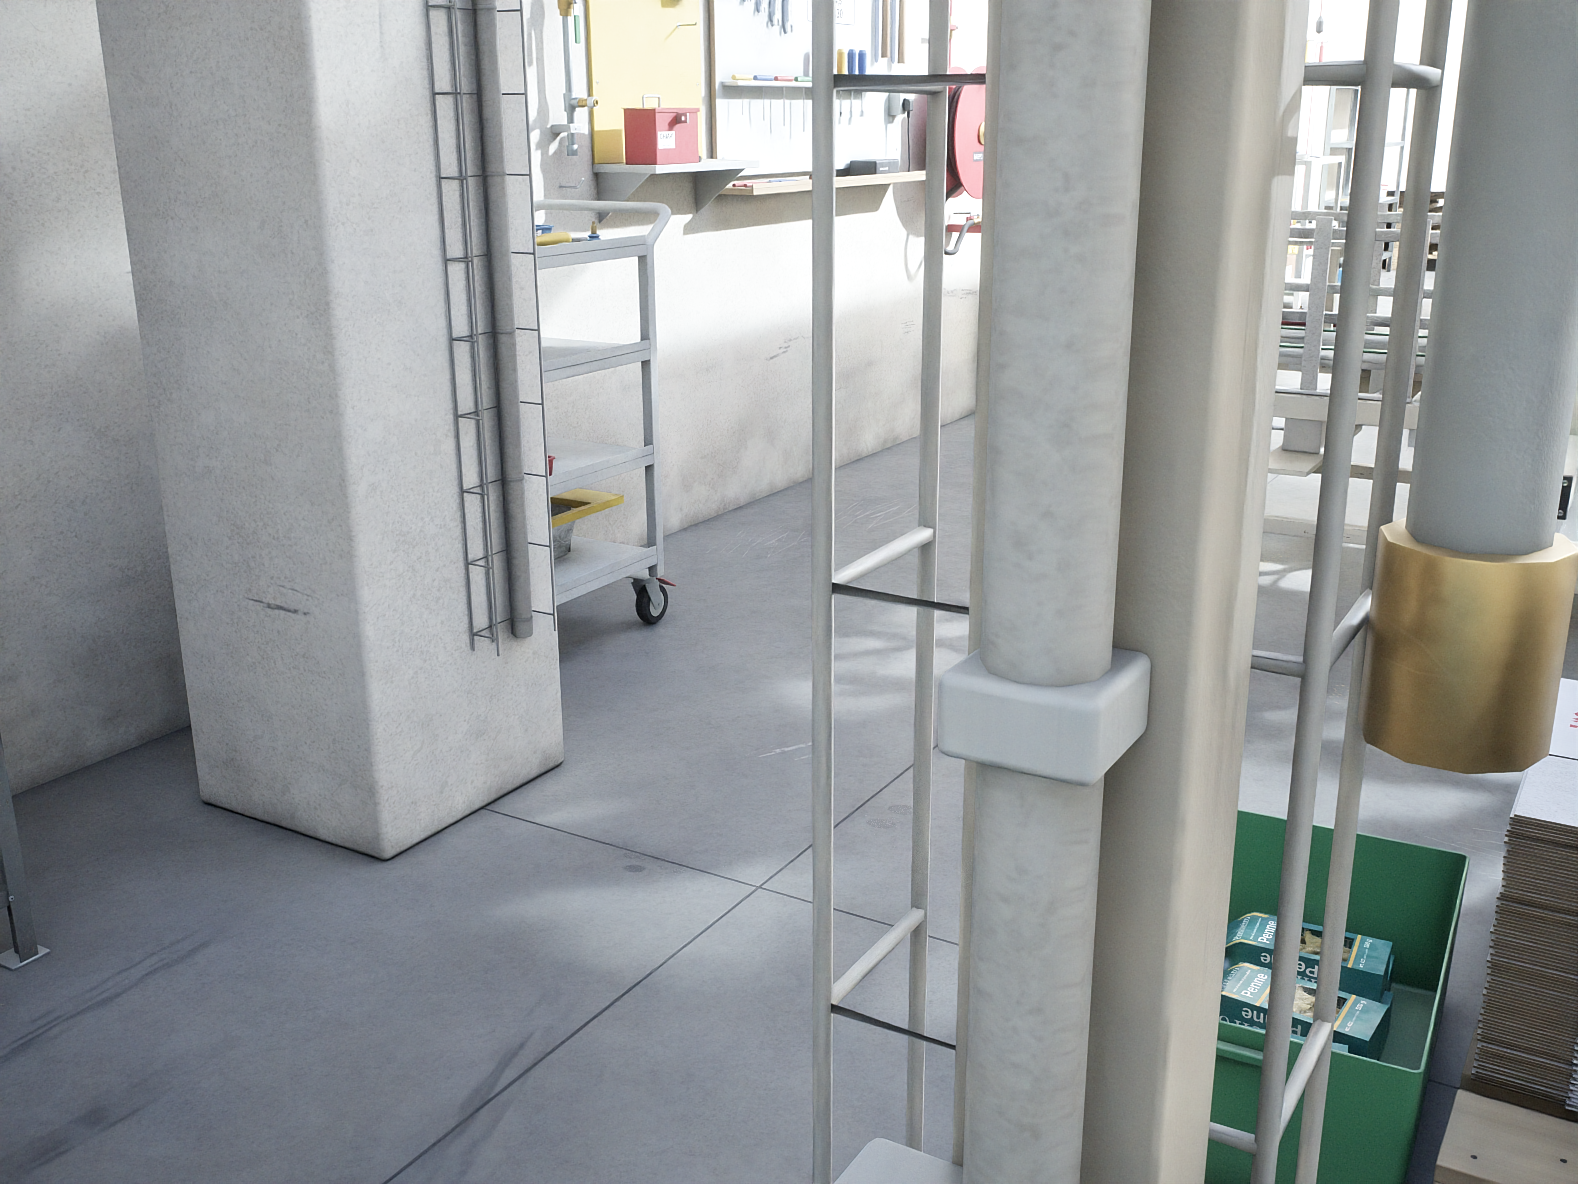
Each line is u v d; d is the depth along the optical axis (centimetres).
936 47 32.5
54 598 277.5
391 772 248.1
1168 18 21.5
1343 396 25.3
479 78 239.6
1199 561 23.4
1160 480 23.3
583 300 395.4
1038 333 21.2
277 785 259.6
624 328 412.2
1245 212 22.2
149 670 297.5
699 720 308.7
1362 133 24.1
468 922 232.0
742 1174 176.6
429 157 235.2
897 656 344.4
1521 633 26.7
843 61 477.9
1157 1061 26.0
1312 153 1033.5
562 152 379.7
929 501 35.5
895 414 560.6
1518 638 26.7
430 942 226.5
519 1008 209.6
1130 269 21.4
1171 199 22.1
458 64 229.2
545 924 231.3
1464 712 27.1
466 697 261.2
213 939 227.6
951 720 23.3
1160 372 22.9
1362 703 29.3
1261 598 384.0
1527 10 24.3
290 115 217.7
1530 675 26.9
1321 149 1076.8
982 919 24.4
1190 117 21.7
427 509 246.2
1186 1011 26.6
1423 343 404.1
